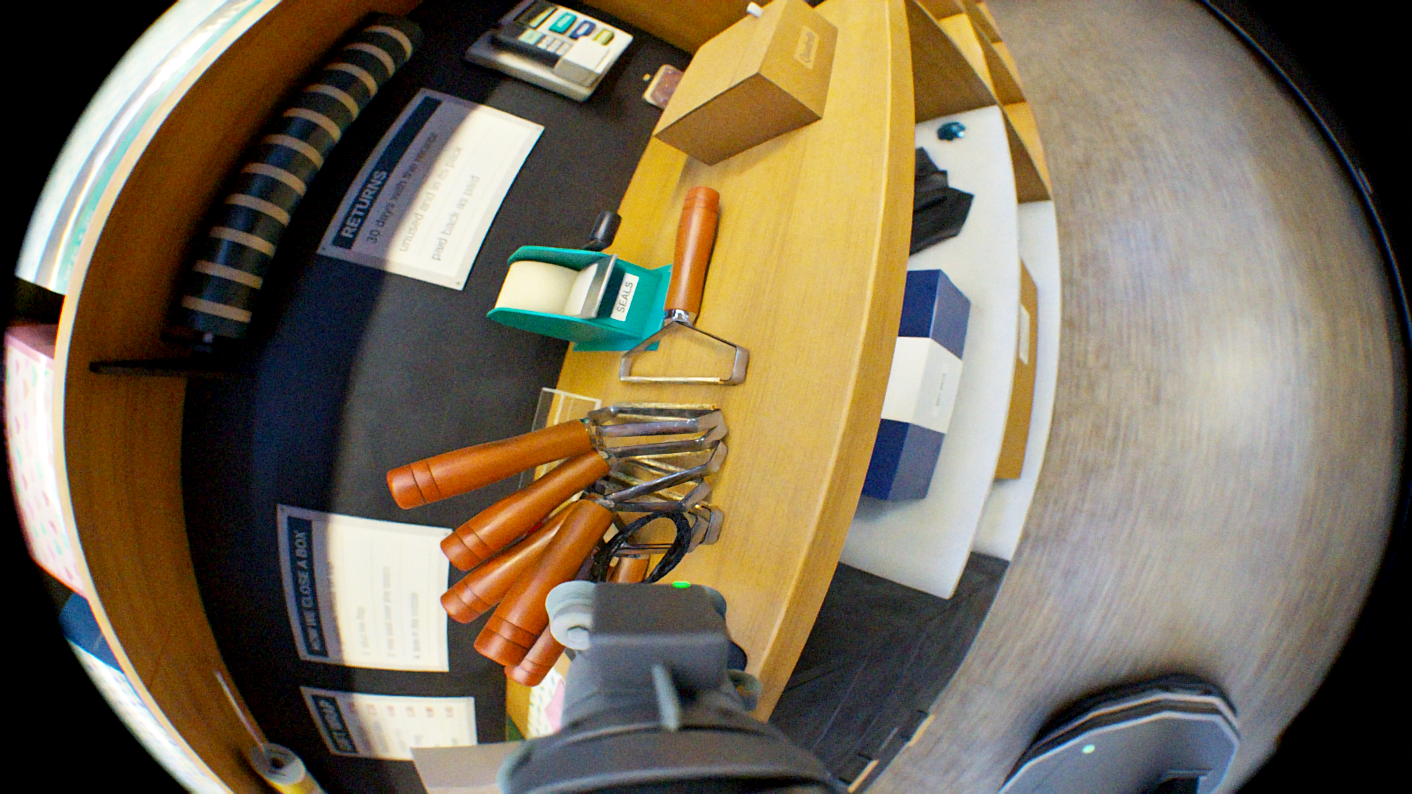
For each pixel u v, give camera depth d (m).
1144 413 0.636
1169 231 0.596
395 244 0.407
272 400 0.335
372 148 0.359
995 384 0.512
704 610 0.098
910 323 0.507
